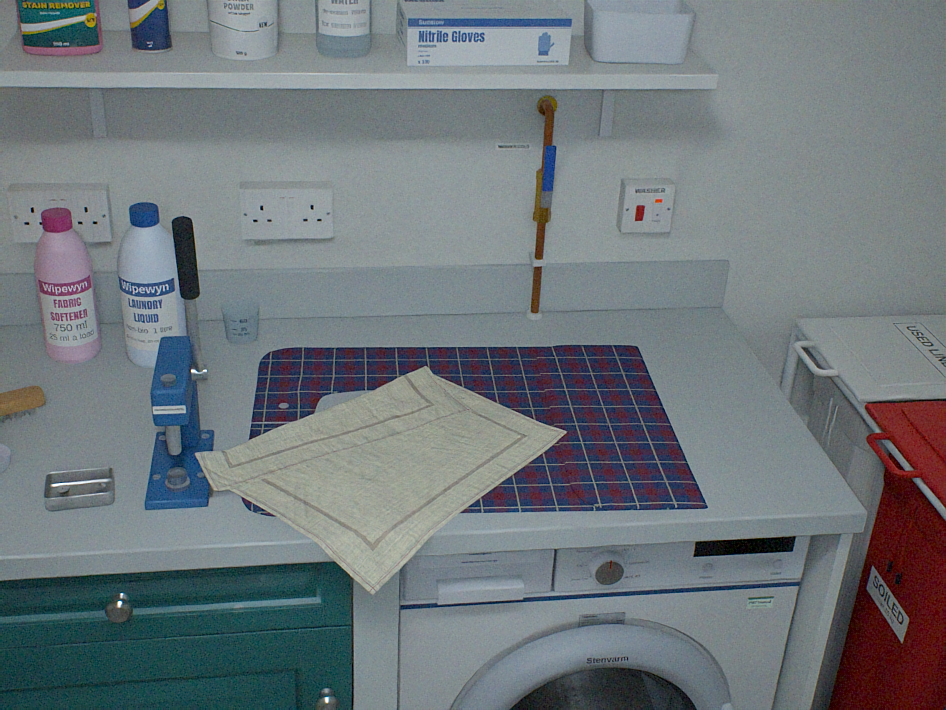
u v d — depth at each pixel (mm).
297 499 1564
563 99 1915
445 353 1932
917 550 1807
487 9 1705
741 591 1750
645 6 1788
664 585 1719
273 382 1827
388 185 1944
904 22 1933
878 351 2018
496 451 1686
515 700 1732
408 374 1840
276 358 1893
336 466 1634
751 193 2044
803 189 2054
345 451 1667
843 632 2159
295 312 2014
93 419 1719
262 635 1615
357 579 1508
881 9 1917
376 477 1616
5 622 1546
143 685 1637
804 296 2160
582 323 2052
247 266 1979
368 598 1632
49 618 1555
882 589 1917
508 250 2032
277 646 1628
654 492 1610
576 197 2001
